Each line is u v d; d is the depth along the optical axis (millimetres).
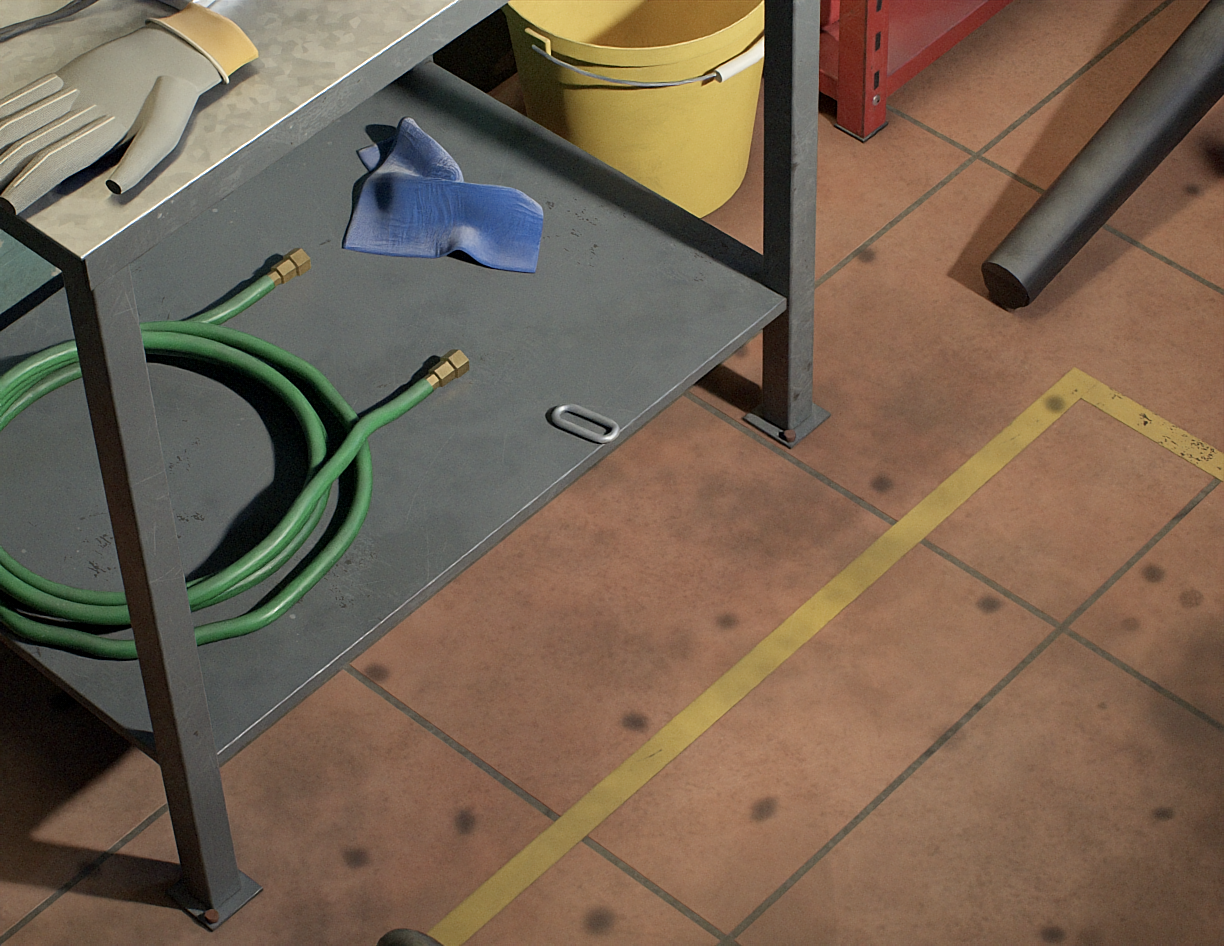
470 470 2868
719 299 3006
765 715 2899
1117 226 3319
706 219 3341
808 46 2809
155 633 2509
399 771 2867
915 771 2852
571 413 2912
